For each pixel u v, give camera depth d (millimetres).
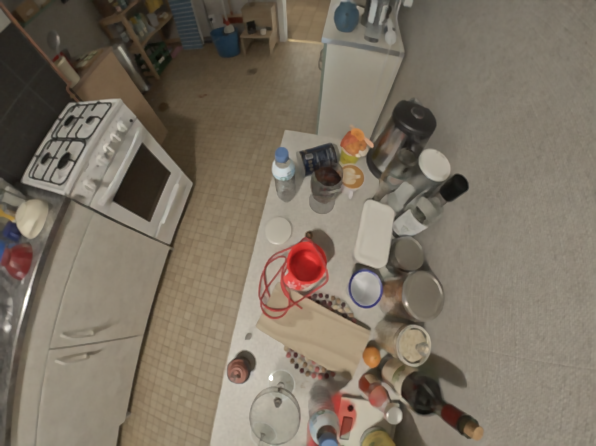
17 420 347
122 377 928
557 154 174
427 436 305
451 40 431
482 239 310
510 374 193
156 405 1030
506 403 182
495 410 194
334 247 584
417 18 657
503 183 273
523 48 211
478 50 328
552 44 157
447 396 297
